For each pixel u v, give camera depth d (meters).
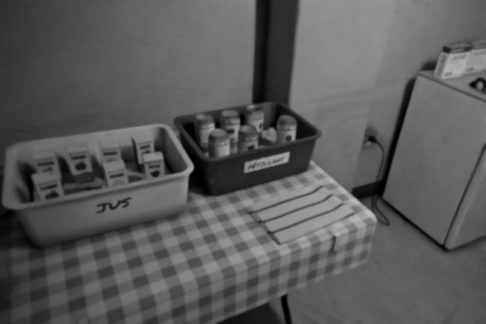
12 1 1.173
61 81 1.328
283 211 1.154
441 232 2.112
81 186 1.132
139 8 1.326
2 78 1.253
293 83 1.505
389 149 2.375
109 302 0.871
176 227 1.079
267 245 1.039
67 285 0.905
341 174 1.928
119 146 1.136
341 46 1.526
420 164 2.130
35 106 1.332
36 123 1.359
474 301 1.873
